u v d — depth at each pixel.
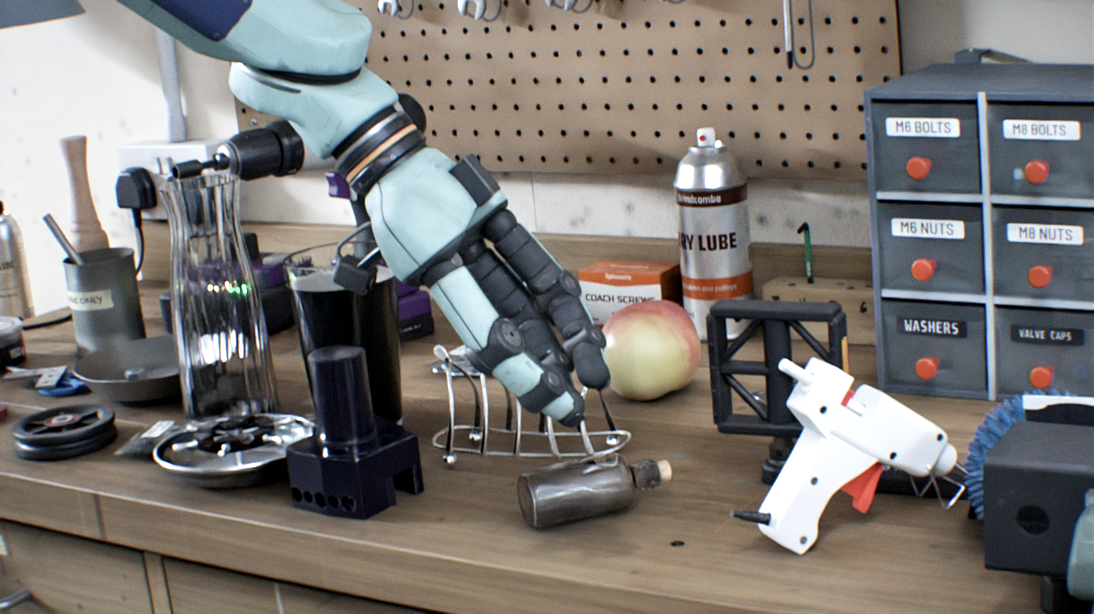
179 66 1.911
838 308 1.120
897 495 1.118
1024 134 1.206
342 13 1.131
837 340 1.113
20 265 1.960
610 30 1.565
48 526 1.323
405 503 1.195
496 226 1.154
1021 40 1.380
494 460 1.266
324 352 1.196
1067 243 1.210
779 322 1.131
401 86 1.713
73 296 1.642
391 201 1.095
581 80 1.602
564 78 1.606
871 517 1.087
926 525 1.064
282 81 1.100
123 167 1.945
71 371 1.622
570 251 1.655
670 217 1.614
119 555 1.335
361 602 1.197
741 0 1.484
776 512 1.034
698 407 1.339
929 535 1.047
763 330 1.140
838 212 1.517
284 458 1.239
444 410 1.395
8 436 1.433
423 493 1.211
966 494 1.094
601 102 1.591
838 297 1.458
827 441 1.029
